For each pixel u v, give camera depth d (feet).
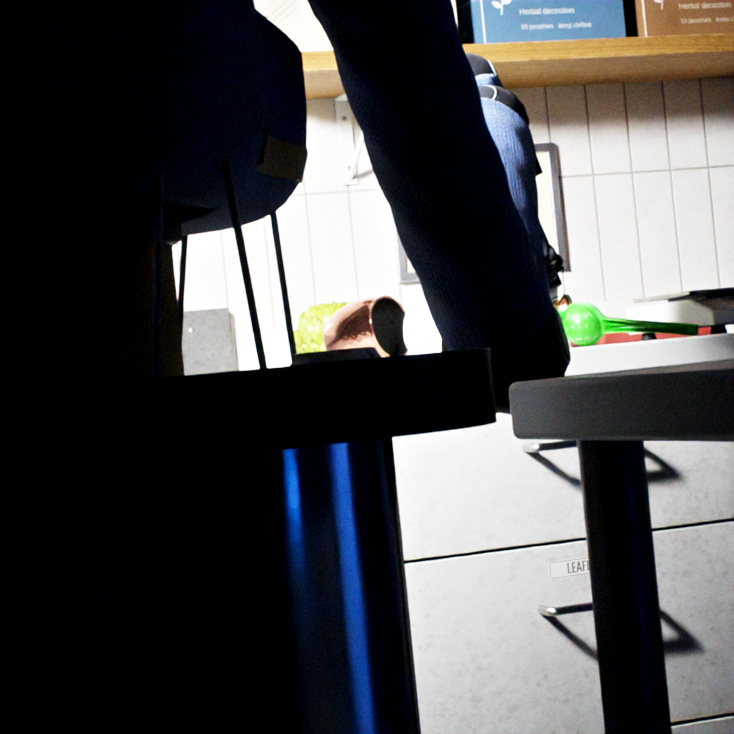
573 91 9.994
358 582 0.757
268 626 0.738
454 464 7.563
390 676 0.766
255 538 0.738
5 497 0.721
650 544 3.706
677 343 7.801
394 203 5.499
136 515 0.741
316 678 0.745
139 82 4.029
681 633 7.834
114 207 4.241
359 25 5.129
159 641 0.742
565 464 7.705
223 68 4.269
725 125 10.253
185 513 0.734
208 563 0.734
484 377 0.771
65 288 4.244
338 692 0.749
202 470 0.734
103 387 0.686
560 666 7.669
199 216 4.655
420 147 5.330
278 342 9.400
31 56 4.013
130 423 0.689
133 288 4.280
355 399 0.724
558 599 7.676
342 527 0.754
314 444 0.717
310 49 8.787
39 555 0.725
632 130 10.088
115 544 0.737
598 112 10.032
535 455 7.668
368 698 0.757
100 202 4.232
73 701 0.728
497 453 7.619
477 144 5.393
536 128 9.923
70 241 4.225
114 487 0.738
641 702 3.675
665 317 8.671
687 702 7.831
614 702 3.694
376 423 0.727
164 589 0.736
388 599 0.769
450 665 7.529
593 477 3.695
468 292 5.606
